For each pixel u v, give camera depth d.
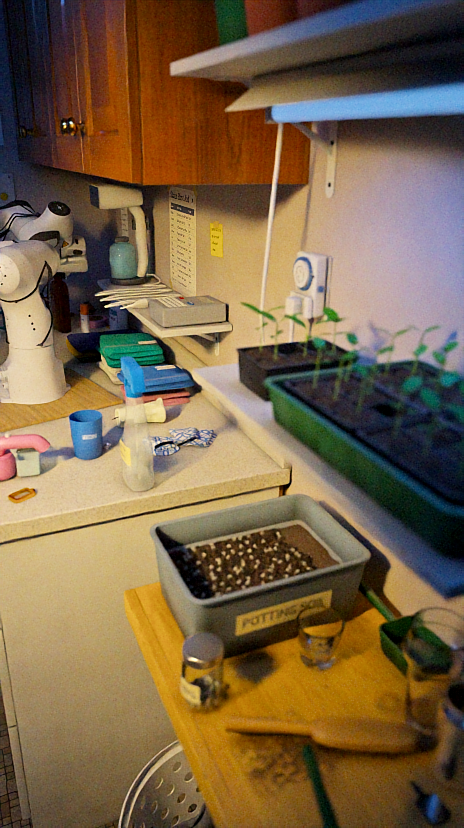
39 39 1.577
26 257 1.490
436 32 0.558
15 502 1.198
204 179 1.061
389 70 0.637
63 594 1.246
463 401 0.762
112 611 1.308
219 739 0.857
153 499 1.241
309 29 0.594
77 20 1.195
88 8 1.115
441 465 0.610
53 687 1.316
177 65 0.905
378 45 0.633
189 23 0.968
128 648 1.359
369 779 0.807
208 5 0.970
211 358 1.704
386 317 0.989
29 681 1.287
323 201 1.105
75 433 1.343
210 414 1.613
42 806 1.419
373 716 0.896
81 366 1.946
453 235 0.835
